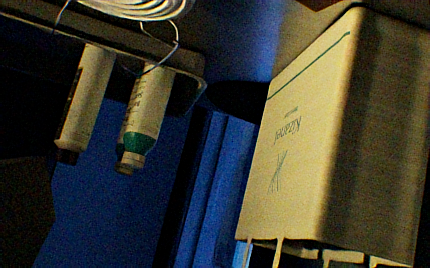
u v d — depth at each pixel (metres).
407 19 0.522
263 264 1.128
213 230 2.179
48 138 3.564
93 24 0.689
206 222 2.166
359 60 0.504
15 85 3.575
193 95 0.782
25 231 0.063
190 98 0.804
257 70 0.742
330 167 0.473
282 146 0.615
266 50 0.671
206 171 2.221
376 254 0.467
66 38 0.799
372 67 0.506
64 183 2.231
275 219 0.562
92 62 0.718
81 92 0.706
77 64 0.899
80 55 0.858
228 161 2.256
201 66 0.720
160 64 0.690
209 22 0.635
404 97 0.507
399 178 0.488
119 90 0.912
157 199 2.323
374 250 0.467
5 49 0.877
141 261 2.252
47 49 0.870
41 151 3.535
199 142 2.312
